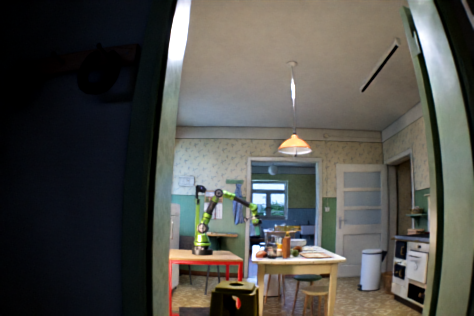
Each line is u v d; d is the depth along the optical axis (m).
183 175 5.472
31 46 0.905
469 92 0.749
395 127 4.720
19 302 0.728
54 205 0.780
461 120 0.780
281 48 2.874
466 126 0.752
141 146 0.776
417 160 3.924
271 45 2.830
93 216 0.767
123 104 0.821
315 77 3.465
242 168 5.427
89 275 0.736
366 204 5.032
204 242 2.346
